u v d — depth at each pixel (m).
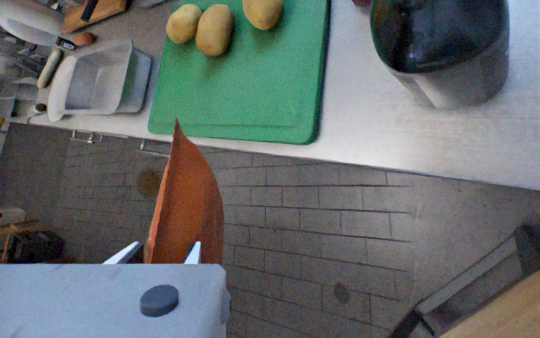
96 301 0.050
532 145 0.268
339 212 1.275
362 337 1.118
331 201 1.307
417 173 0.322
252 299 1.438
